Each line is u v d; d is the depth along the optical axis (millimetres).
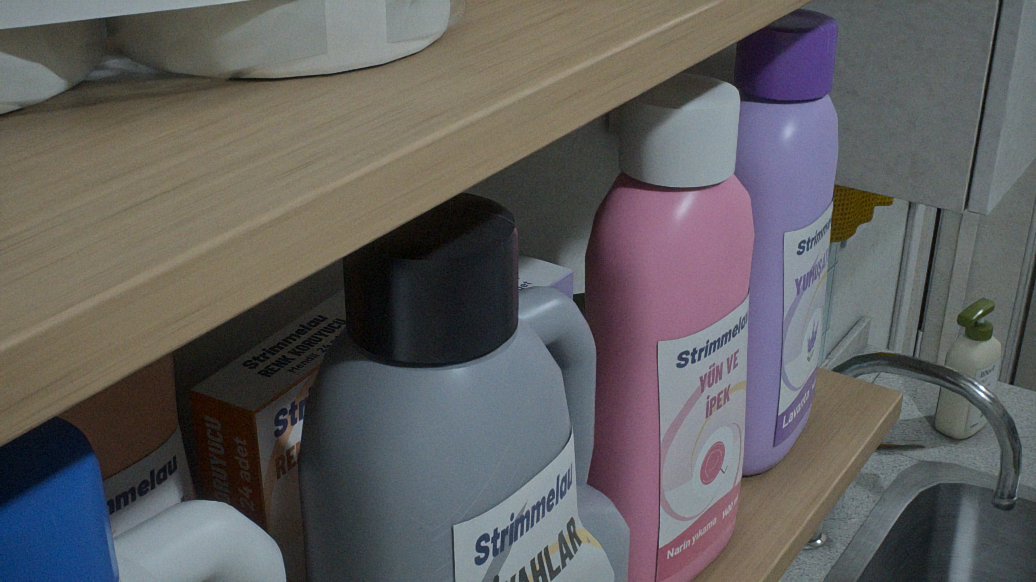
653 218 622
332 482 484
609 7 471
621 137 637
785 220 752
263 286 308
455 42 430
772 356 787
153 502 557
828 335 1765
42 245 287
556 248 1061
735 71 759
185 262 284
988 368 1651
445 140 356
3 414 252
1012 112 904
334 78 395
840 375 942
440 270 451
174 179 322
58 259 281
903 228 1991
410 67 405
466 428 469
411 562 480
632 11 467
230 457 638
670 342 640
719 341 665
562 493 527
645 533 684
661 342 639
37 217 301
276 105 372
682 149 613
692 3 477
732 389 694
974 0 868
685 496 688
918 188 942
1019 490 1591
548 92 396
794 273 770
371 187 333
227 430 630
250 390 634
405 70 402
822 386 928
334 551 498
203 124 358
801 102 743
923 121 921
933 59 900
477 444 472
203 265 289
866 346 1917
